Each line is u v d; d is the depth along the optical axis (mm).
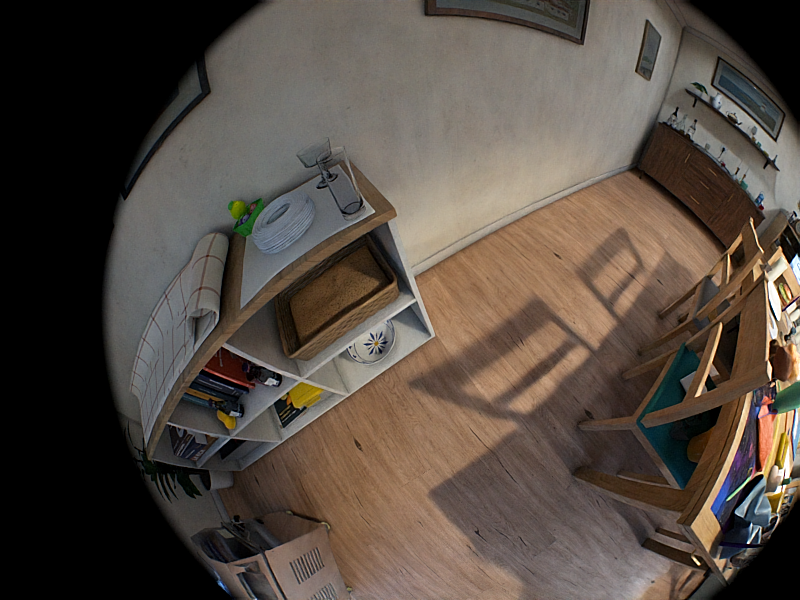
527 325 1155
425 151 743
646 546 499
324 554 449
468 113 699
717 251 1610
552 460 846
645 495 365
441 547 640
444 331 1133
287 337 631
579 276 1312
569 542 632
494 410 959
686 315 1100
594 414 938
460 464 843
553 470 824
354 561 536
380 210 415
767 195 751
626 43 530
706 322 647
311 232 392
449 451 870
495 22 364
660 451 453
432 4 227
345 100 410
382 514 703
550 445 880
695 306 723
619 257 1408
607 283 1295
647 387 985
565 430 910
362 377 934
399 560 581
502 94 689
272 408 813
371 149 604
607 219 1605
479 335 1126
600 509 704
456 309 1191
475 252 1375
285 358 549
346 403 943
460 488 791
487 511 739
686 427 427
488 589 508
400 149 673
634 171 2195
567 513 714
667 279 1342
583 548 602
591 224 1555
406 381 1011
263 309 544
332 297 699
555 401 975
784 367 164
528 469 831
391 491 764
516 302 1217
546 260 1361
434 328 1139
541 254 1382
